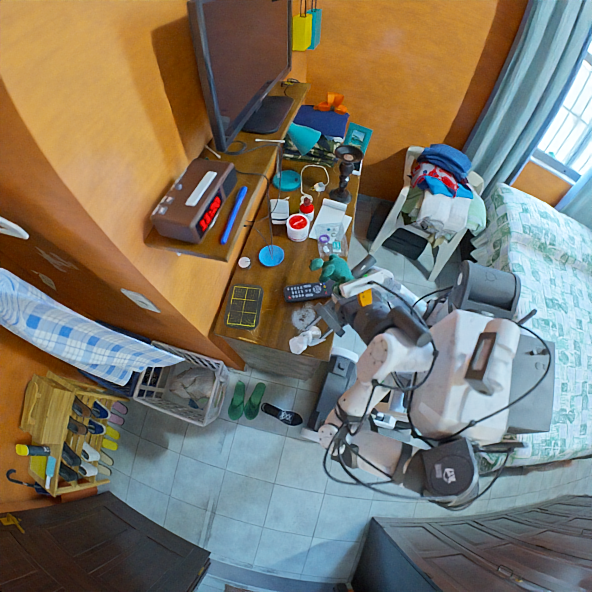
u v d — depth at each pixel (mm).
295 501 1395
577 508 776
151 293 620
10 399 809
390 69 1276
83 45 179
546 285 1288
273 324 968
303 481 1453
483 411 400
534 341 434
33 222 399
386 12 931
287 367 1366
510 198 1462
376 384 442
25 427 762
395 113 1556
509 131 1224
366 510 1364
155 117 404
